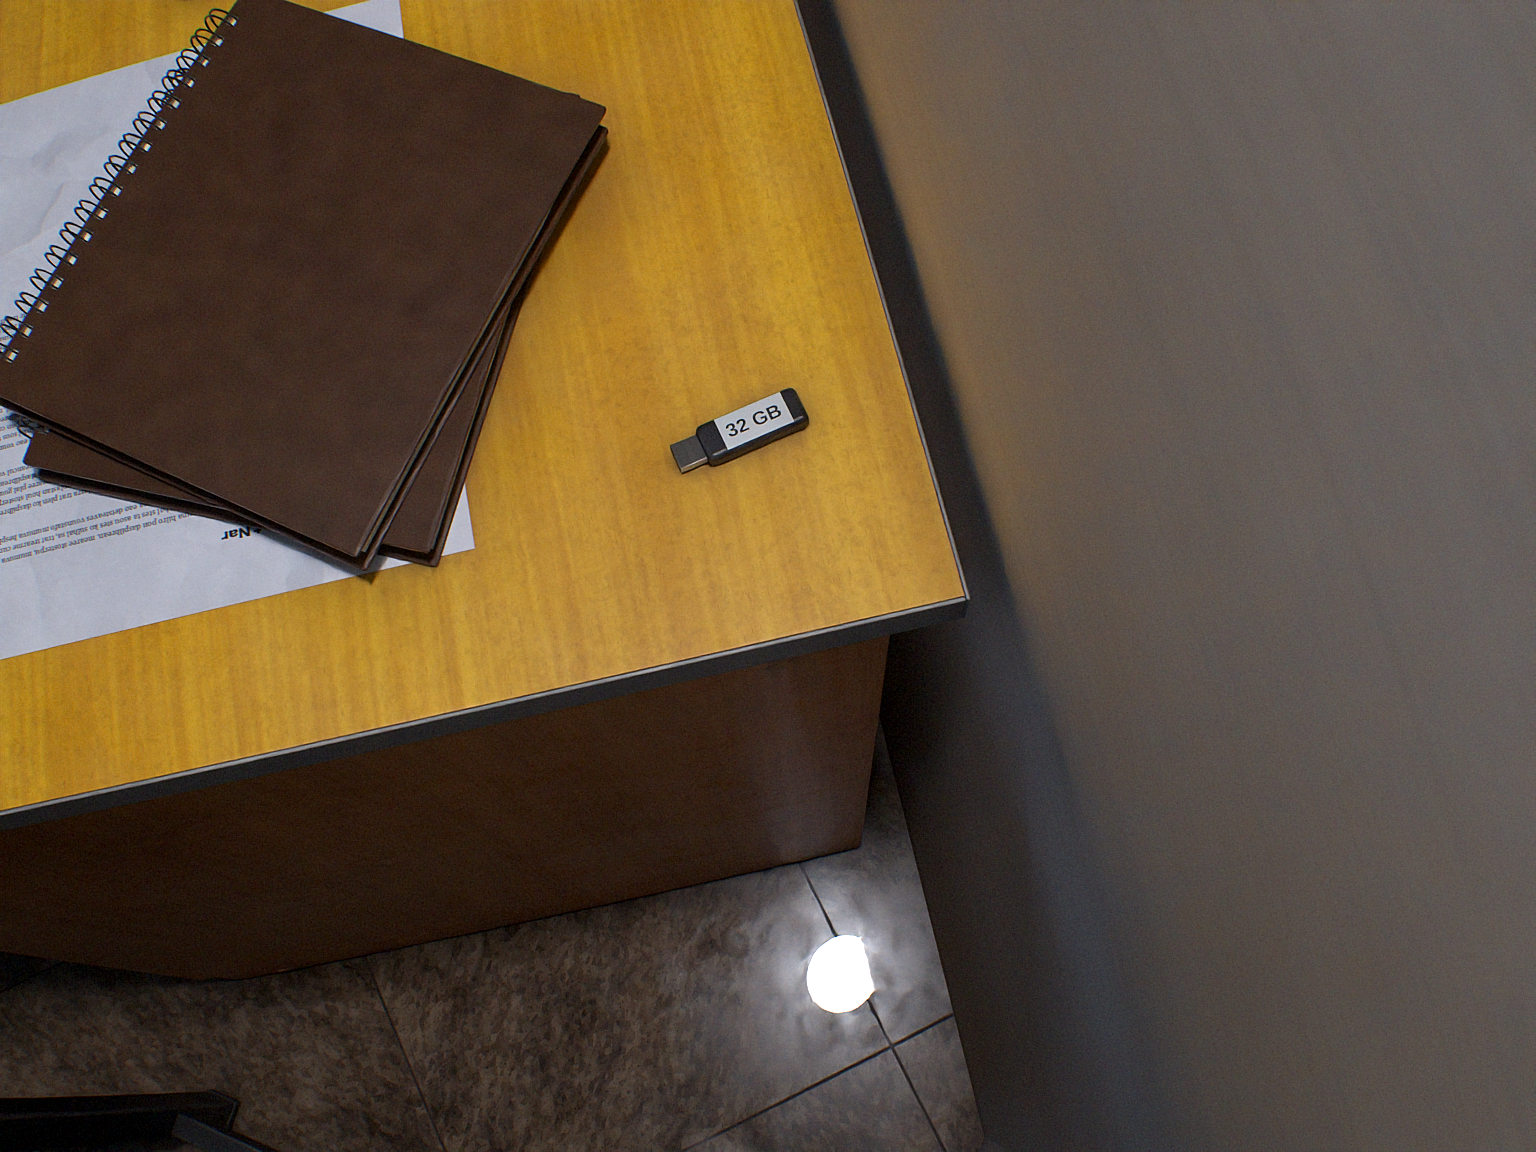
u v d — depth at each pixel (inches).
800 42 25.69
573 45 25.87
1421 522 8.46
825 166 24.76
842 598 22.14
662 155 24.96
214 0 26.71
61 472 22.54
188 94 23.87
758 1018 47.88
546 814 31.70
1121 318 13.50
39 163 25.59
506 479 23.01
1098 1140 24.52
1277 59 8.89
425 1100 47.27
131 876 28.75
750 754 30.41
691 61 25.63
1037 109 14.60
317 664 22.09
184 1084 47.59
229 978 48.81
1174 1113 18.28
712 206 24.57
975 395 21.33
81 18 26.79
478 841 33.00
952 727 32.21
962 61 17.27
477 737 24.14
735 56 25.63
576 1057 47.63
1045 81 14.07
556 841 35.19
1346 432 9.23
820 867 49.50
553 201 23.19
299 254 22.82
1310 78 8.51
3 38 26.76
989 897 32.22
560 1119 46.95
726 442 22.69
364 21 26.29
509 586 22.40
